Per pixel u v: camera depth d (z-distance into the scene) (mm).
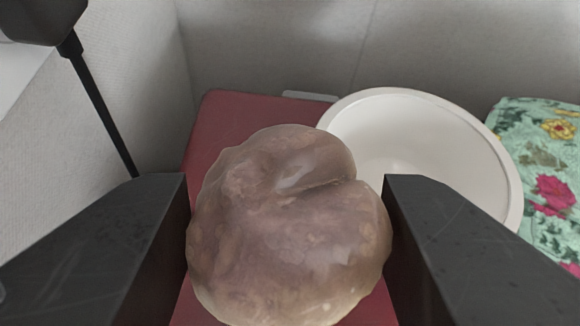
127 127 295
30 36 145
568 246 240
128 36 278
